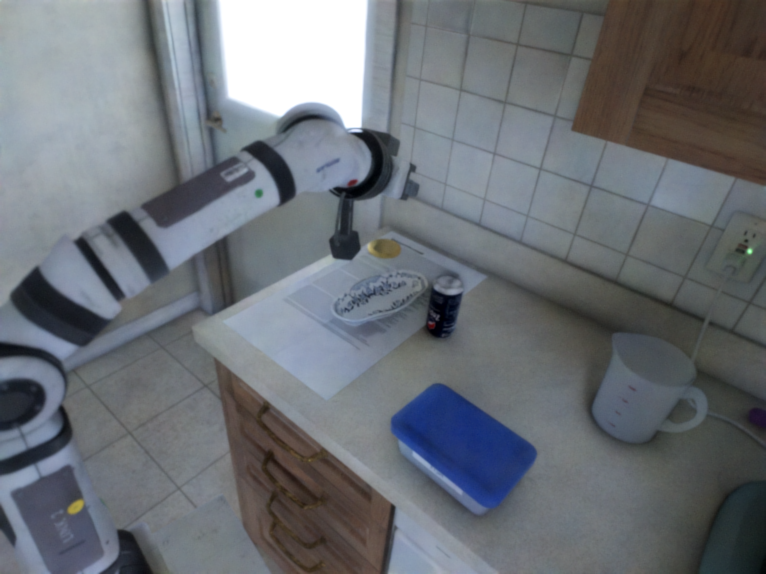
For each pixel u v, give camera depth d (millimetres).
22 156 1629
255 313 1028
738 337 902
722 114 534
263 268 2138
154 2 1662
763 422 849
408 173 520
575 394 901
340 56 1406
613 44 574
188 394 2023
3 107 1533
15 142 1597
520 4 922
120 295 342
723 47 511
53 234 1811
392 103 1215
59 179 1746
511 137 1042
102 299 330
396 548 890
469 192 1167
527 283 1150
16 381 308
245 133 1821
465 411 771
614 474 770
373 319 1034
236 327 989
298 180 393
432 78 1106
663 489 754
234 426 1161
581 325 1063
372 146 482
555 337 1026
